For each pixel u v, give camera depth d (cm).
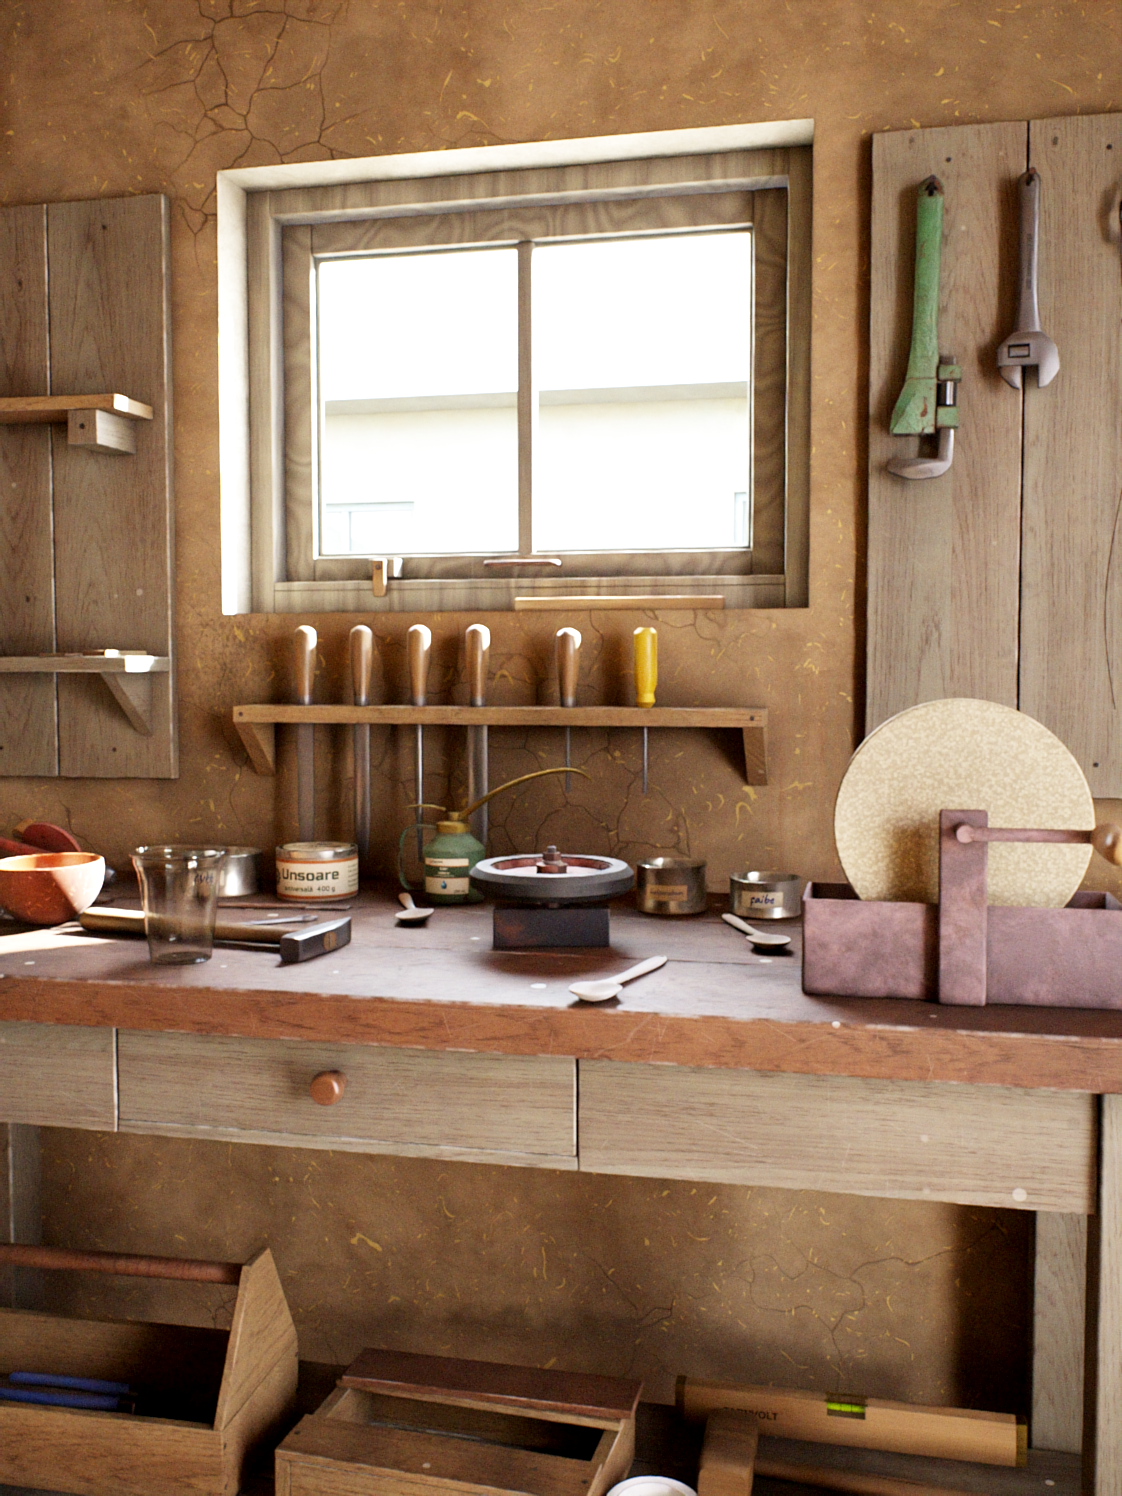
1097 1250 112.8
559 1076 122.8
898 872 120.8
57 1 190.4
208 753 191.4
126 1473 148.8
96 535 191.1
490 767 182.3
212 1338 167.7
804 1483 148.8
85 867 151.0
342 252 195.4
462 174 187.6
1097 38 160.6
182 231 188.1
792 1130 118.4
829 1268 175.9
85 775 193.6
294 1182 192.1
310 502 198.4
